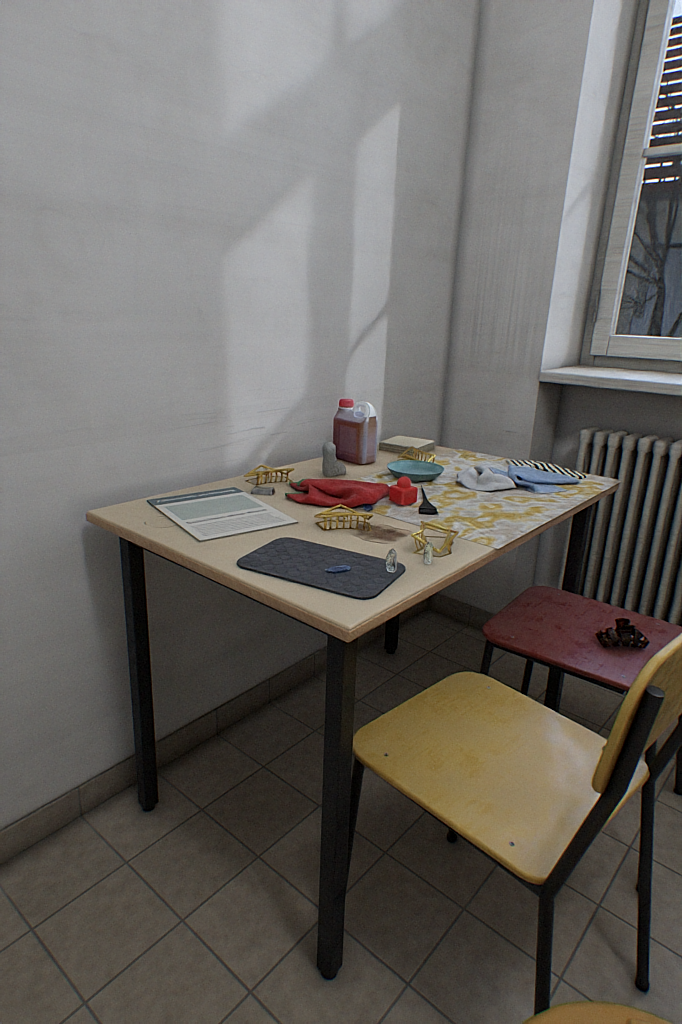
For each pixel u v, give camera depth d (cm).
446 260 213.6
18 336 117.0
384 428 209.1
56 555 132.3
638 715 71.4
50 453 126.3
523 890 136.8
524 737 113.1
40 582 131.1
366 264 183.9
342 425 175.6
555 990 117.8
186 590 160.9
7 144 109.1
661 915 133.0
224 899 132.2
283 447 175.3
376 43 167.3
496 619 154.8
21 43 107.6
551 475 165.6
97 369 129.7
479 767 105.4
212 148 138.1
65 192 117.6
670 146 198.0
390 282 194.0
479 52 198.9
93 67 116.6
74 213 119.6
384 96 173.9
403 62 176.4
